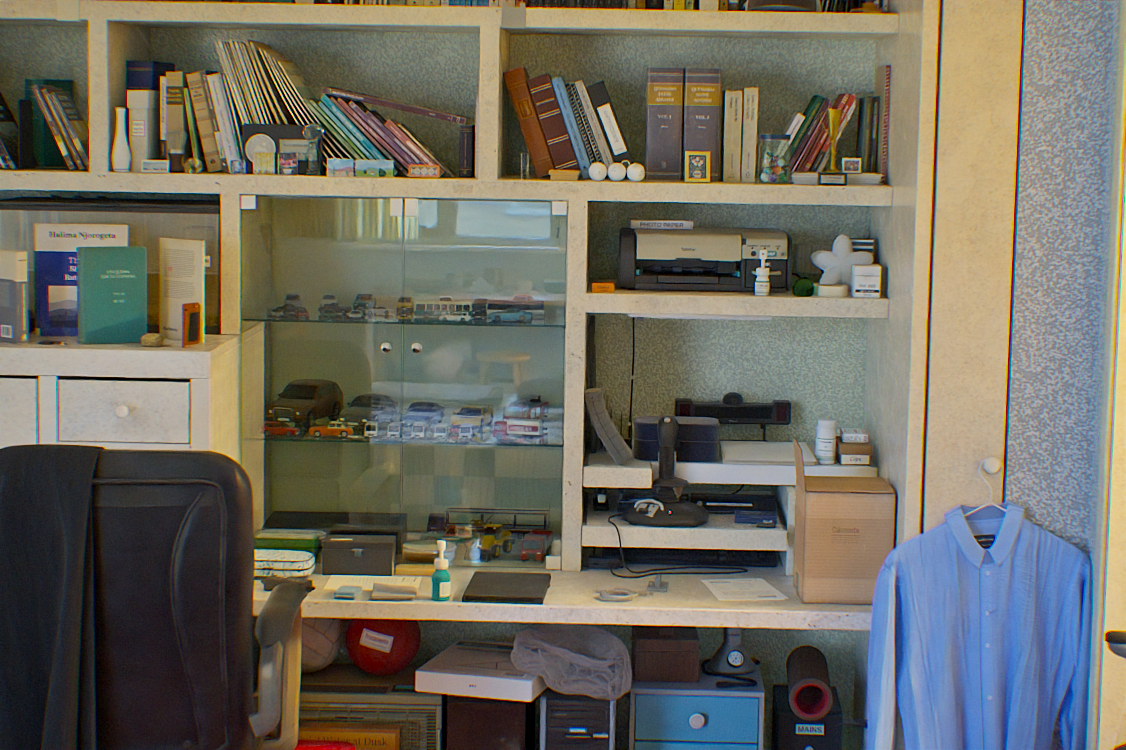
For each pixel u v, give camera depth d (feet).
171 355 15.561
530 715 17.296
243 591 13.628
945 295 15.219
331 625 17.357
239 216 16.607
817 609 15.699
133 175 16.585
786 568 16.822
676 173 16.972
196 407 15.601
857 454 17.054
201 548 13.471
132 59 17.322
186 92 16.829
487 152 16.494
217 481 13.434
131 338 16.021
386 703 16.950
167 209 16.627
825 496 15.782
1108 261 14.770
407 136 16.689
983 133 15.081
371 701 16.917
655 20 16.346
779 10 16.565
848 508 15.793
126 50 17.109
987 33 15.001
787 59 17.845
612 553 17.240
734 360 18.146
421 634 18.489
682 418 17.367
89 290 15.856
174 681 13.648
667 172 16.958
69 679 13.322
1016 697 15.312
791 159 17.194
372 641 17.188
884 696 15.389
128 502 13.371
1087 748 15.110
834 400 18.163
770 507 17.271
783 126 17.910
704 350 18.143
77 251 15.853
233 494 13.470
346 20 16.406
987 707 15.375
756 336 18.118
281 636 13.880
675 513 16.686
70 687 13.332
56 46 17.990
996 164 15.104
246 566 13.609
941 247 15.180
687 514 16.685
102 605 13.492
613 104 17.925
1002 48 15.010
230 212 16.599
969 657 15.427
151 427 15.621
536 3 16.931
